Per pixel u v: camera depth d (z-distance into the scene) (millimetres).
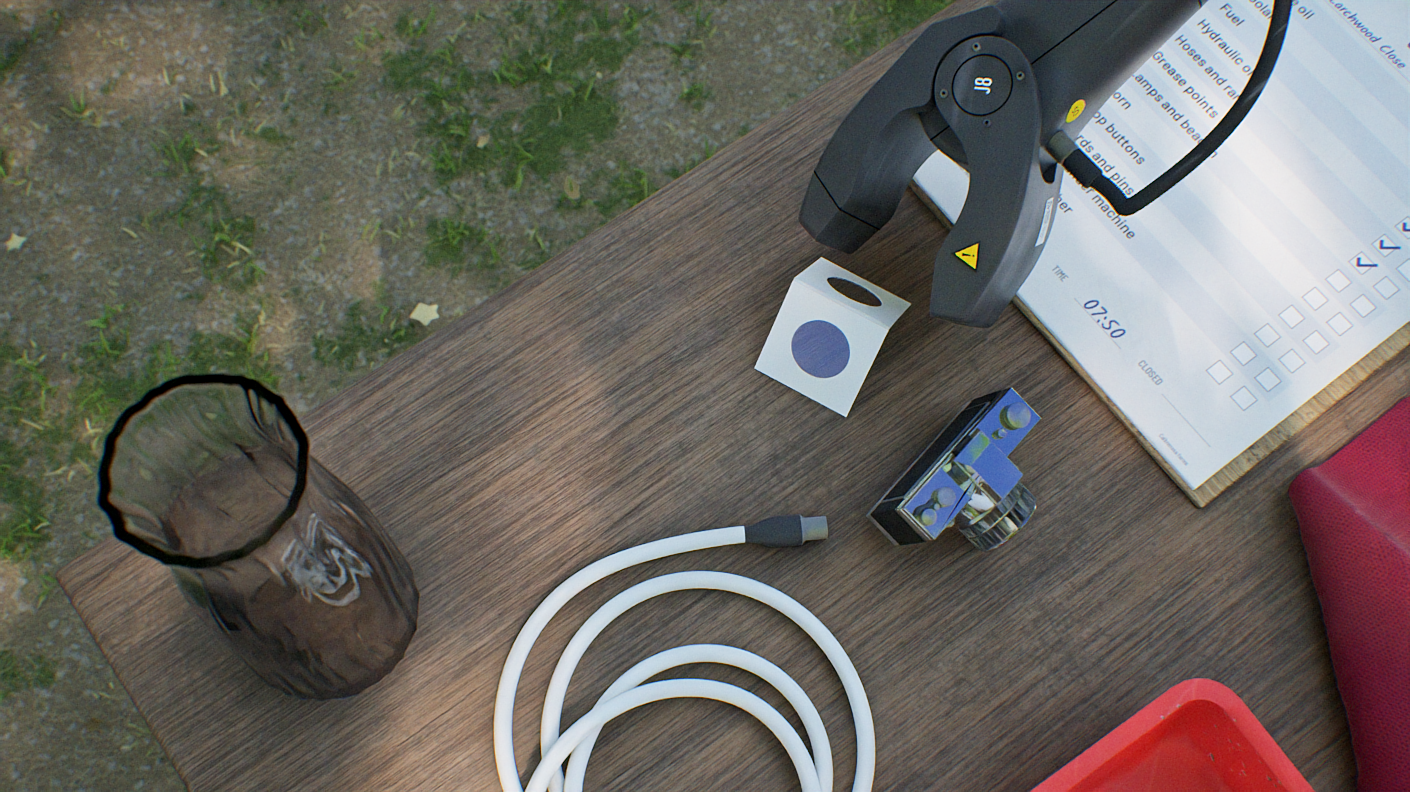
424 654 692
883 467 730
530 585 704
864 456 732
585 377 740
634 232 767
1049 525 724
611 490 721
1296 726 696
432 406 732
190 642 690
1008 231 665
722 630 701
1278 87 802
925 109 683
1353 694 686
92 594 696
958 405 742
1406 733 668
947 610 708
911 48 677
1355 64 809
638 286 757
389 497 716
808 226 705
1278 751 647
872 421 738
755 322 753
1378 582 695
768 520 706
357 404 731
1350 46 812
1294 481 719
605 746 681
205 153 1733
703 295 757
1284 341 754
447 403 733
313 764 674
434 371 738
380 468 721
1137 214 774
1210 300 760
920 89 676
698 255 764
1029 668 700
